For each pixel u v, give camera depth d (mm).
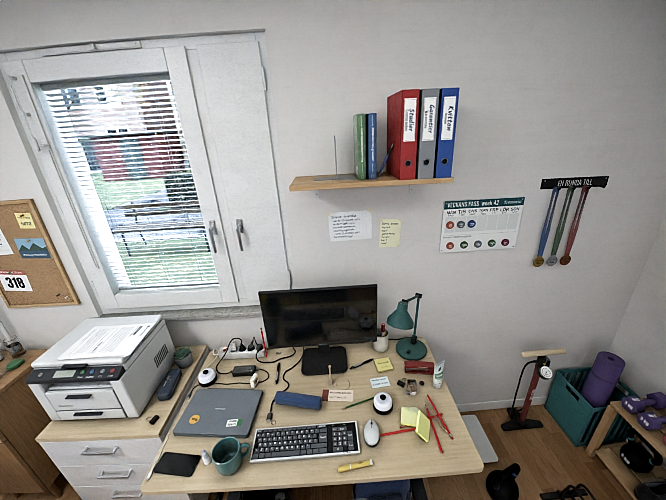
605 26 1078
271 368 1412
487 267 1483
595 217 1396
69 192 1263
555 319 1639
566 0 1041
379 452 1014
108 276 1450
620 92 1174
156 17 1015
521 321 1633
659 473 1414
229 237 1392
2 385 1277
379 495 1318
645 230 1436
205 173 1257
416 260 1449
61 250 1351
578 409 1611
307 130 1190
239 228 1320
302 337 1359
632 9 1057
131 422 1153
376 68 1111
